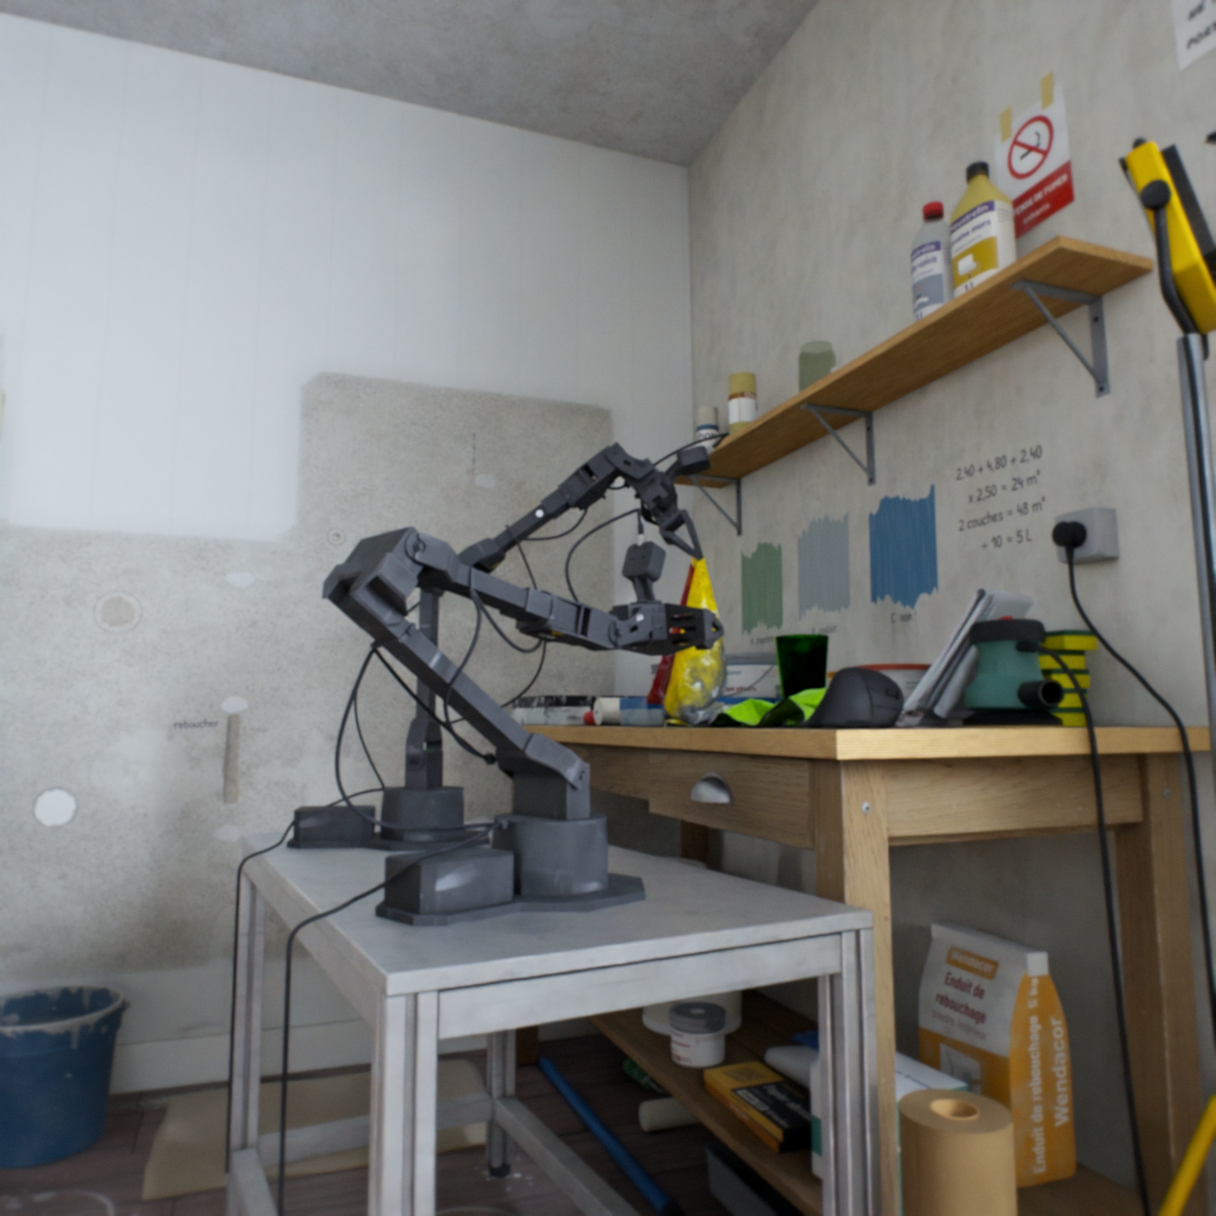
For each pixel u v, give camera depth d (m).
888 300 1.849
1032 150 1.501
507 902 0.893
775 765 1.102
